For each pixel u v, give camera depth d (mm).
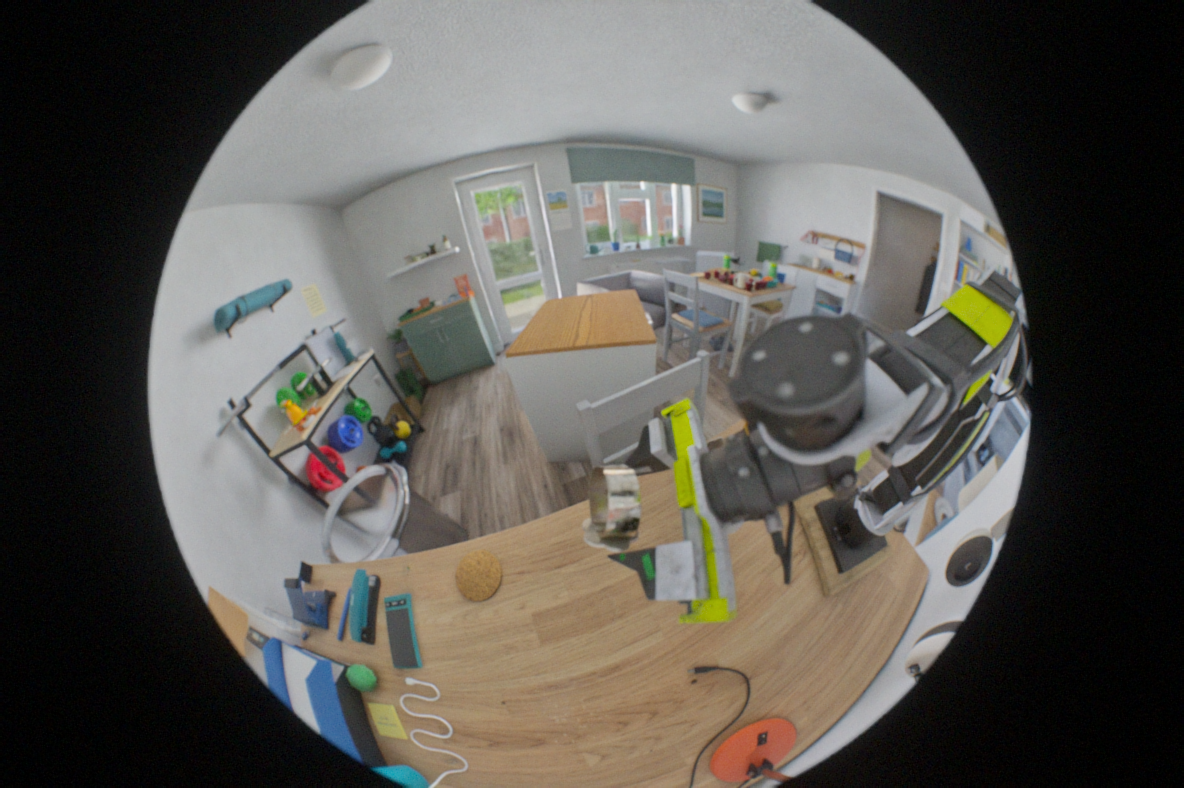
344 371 1003
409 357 2363
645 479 433
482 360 2393
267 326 540
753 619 191
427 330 1990
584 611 255
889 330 1910
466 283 2169
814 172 1398
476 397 2033
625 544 167
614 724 102
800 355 77
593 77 679
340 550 436
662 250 2862
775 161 1740
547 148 1716
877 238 1553
